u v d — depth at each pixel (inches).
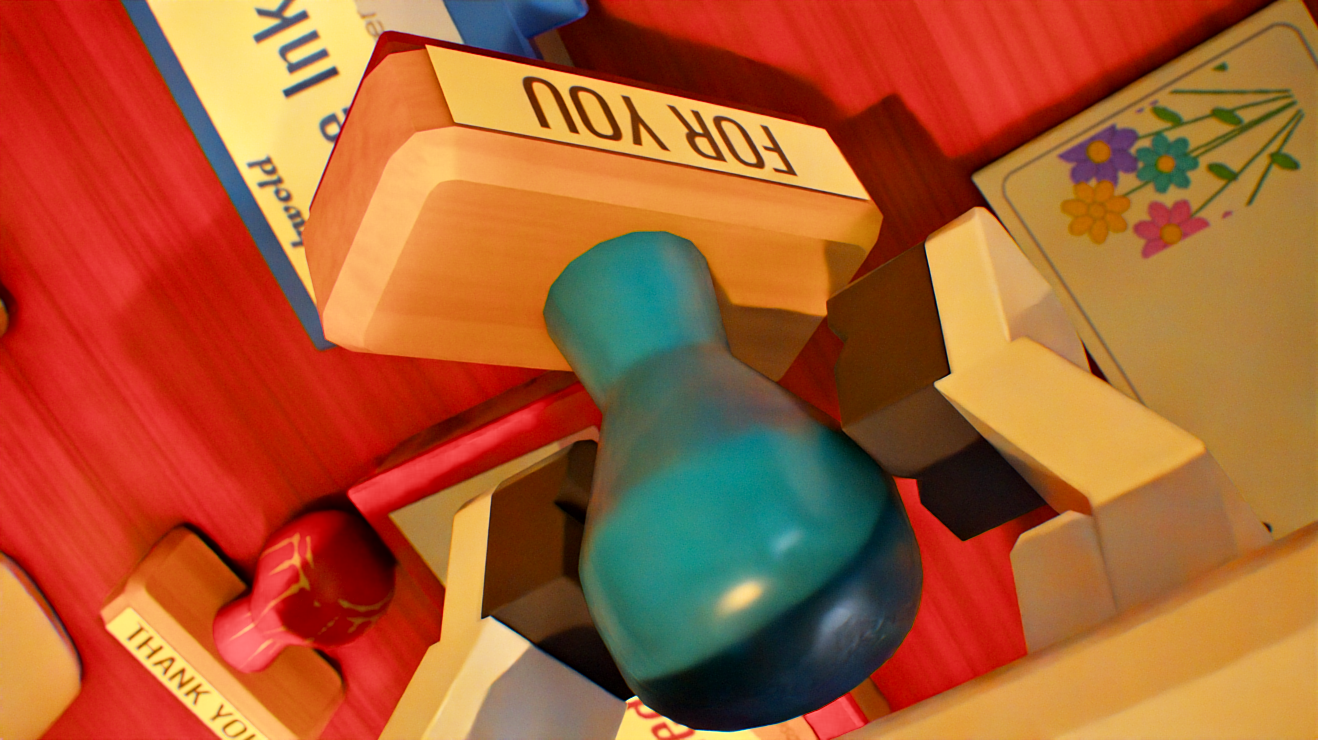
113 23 9.60
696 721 4.35
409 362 10.36
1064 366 3.77
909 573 4.27
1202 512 3.18
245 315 10.58
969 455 4.32
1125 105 7.94
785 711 4.39
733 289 5.46
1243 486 8.93
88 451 11.85
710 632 4.04
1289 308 8.26
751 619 4.02
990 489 4.43
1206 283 8.33
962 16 8.03
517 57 5.27
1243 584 2.70
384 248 4.76
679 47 8.60
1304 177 7.84
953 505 4.49
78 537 12.47
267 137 8.88
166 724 13.52
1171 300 8.45
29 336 11.37
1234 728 2.50
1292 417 8.60
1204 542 3.13
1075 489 3.51
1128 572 3.23
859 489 4.24
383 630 11.88
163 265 10.56
